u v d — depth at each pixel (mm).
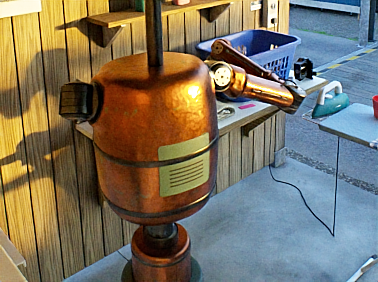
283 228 2776
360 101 4612
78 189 2333
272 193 3135
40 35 2083
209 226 2820
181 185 1364
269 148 3371
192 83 1361
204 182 1419
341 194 3090
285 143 3826
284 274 2412
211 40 2670
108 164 1383
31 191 2155
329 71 5514
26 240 2173
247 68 1853
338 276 2380
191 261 1682
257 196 3108
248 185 3239
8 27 1974
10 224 2107
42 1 2060
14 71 2019
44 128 2154
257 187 3211
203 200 1439
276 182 3263
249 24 3018
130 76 1356
